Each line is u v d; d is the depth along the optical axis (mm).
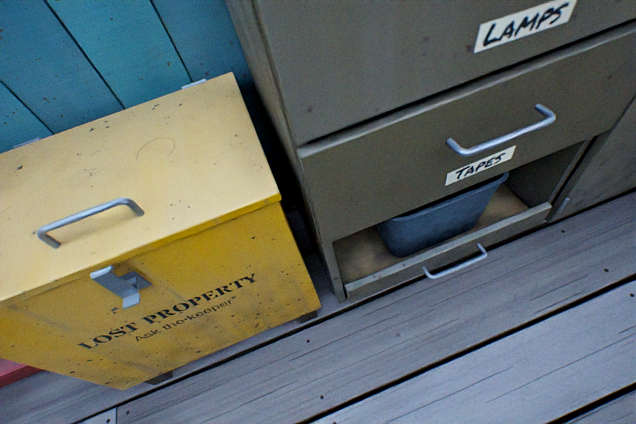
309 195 462
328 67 316
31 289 417
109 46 592
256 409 763
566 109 496
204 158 511
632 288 778
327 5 275
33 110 625
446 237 796
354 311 861
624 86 503
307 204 528
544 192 768
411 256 802
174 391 820
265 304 673
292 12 270
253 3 274
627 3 384
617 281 795
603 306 766
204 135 547
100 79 625
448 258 768
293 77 312
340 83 333
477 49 359
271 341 866
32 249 457
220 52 661
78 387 872
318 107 346
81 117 663
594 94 492
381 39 314
